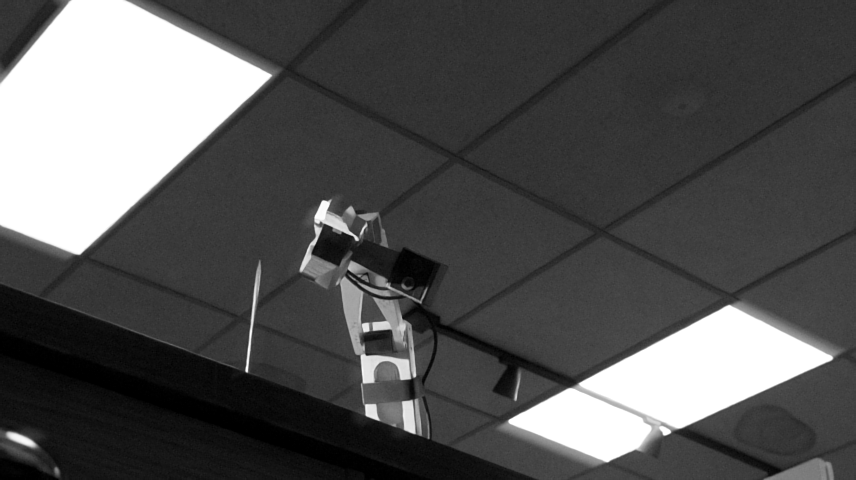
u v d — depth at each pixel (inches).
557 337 196.24
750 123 155.73
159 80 150.48
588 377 204.75
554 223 172.66
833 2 139.74
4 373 35.96
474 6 140.80
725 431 219.85
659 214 170.70
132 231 175.74
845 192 166.31
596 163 162.26
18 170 164.55
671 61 147.27
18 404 35.83
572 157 161.37
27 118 156.40
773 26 142.68
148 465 37.47
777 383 205.10
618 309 189.60
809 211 169.66
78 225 173.90
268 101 153.84
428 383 208.35
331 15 142.27
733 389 207.07
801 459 227.58
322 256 48.81
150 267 182.71
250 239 176.79
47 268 183.29
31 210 171.35
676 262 179.58
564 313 190.74
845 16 141.39
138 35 144.61
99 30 144.12
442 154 160.92
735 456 225.00
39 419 36.02
